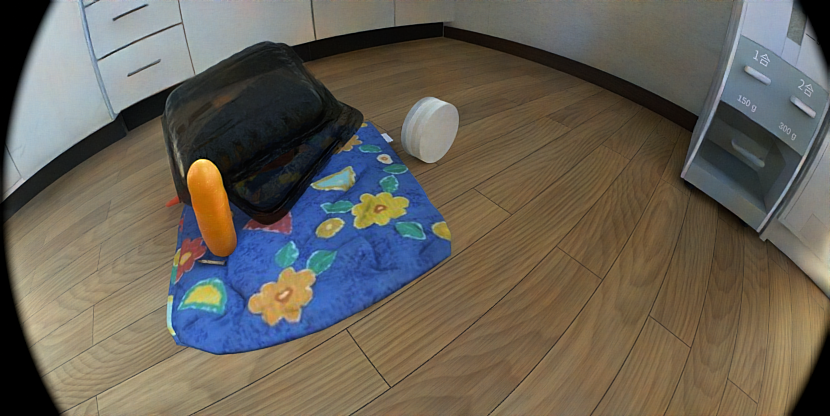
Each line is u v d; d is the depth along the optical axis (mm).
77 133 462
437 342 267
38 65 263
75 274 260
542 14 940
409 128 439
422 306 298
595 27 812
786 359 166
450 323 283
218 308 260
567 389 224
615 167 506
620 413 196
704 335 238
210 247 278
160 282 288
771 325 215
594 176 480
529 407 214
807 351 153
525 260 344
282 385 223
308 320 265
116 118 590
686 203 429
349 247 333
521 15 1010
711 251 338
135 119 669
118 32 453
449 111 456
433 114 426
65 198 404
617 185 462
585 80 936
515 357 253
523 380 235
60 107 383
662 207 419
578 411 205
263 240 338
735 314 248
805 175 227
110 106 539
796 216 256
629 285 308
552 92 797
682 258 333
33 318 166
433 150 474
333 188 415
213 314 255
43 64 278
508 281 321
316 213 378
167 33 574
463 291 312
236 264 307
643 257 340
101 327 215
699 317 258
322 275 301
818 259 227
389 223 368
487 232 378
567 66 966
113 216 371
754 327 224
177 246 331
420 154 451
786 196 283
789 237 294
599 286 310
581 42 882
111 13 404
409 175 461
